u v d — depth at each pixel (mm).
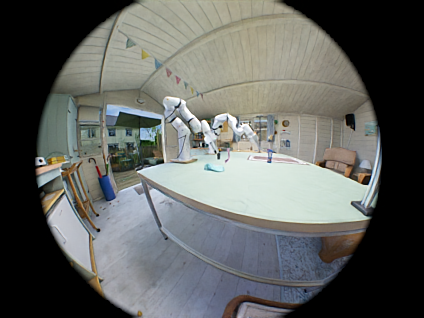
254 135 760
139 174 418
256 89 1241
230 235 643
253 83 1100
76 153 480
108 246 302
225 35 486
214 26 371
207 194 234
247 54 681
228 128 2391
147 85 1270
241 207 171
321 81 481
